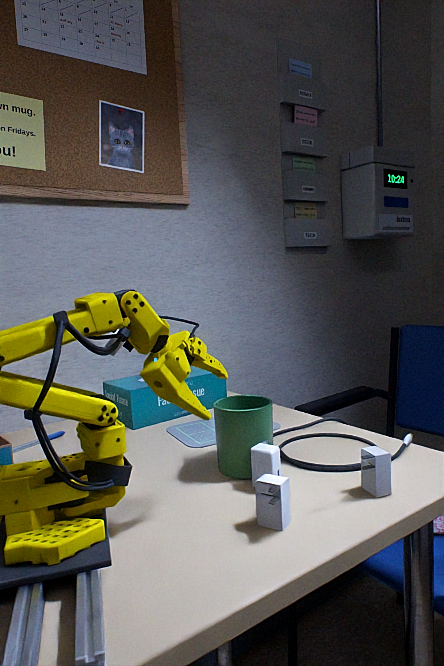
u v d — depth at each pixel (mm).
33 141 897
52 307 953
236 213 1199
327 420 837
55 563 421
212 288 1171
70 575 447
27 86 886
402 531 518
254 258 1241
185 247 1120
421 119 1620
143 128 1022
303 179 1297
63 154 930
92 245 992
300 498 573
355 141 1437
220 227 1174
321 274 1387
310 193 1315
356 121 1434
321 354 1407
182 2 1078
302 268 1342
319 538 485
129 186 1013
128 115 1001
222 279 1187
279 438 785
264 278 1264
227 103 1164
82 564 418
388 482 567
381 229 1343
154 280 1079
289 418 889
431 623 658
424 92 1621
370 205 1329
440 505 560
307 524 513
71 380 984
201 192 1137
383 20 1478
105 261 1011
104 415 453
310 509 545
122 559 468
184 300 1127
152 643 358
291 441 762
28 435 873
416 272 1656
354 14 1402
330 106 1368
